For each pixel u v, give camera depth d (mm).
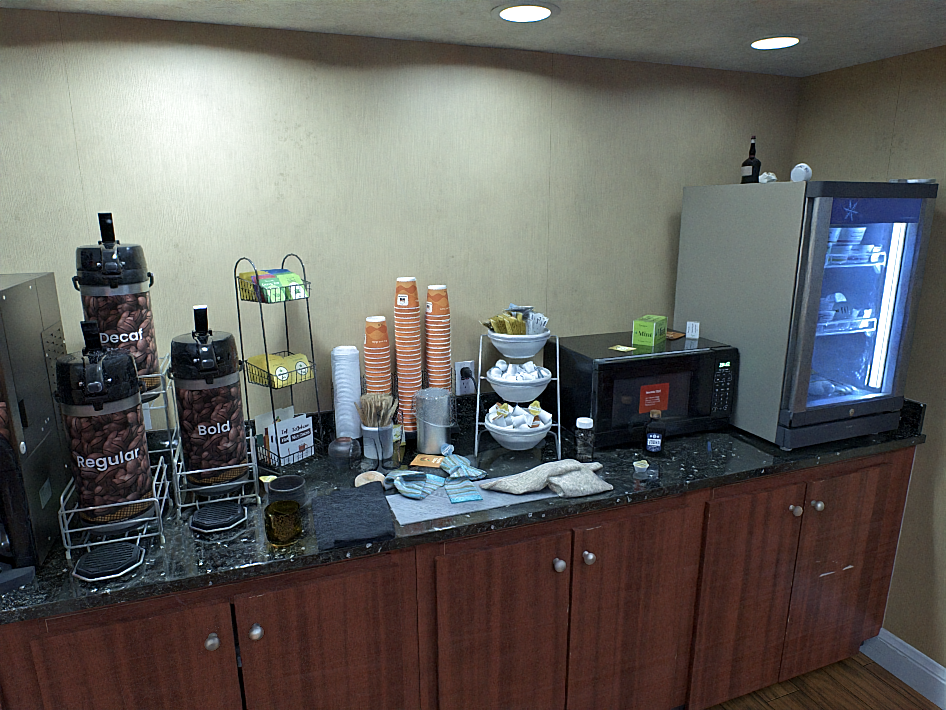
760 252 1853
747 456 1820
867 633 2159
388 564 1416
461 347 2060
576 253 2134
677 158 2191
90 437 1266
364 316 1921
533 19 1583
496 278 2049
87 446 1270
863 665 2188
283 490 1460
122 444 1300
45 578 1229
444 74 1842
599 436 1841
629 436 1880
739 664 1917
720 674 1895
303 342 1873
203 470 1476
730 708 2006
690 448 1884
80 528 1293
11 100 1491
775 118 2303
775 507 1812
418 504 1533
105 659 1222
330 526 1409
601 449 1882
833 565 1972
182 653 1275
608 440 1855
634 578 1676
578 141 2043
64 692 1207
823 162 2248
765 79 2248
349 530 1383
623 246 2194
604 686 1729
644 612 1718
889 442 1922
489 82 1895
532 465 1768
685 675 1867
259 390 1859
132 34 1548
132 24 1544
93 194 1596
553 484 1587
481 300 2048
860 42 1807
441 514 1482
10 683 1186
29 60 1486
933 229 1907
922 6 1475
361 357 1947
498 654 1569
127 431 1306
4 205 1534
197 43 1603
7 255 1559
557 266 2119
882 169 2043
